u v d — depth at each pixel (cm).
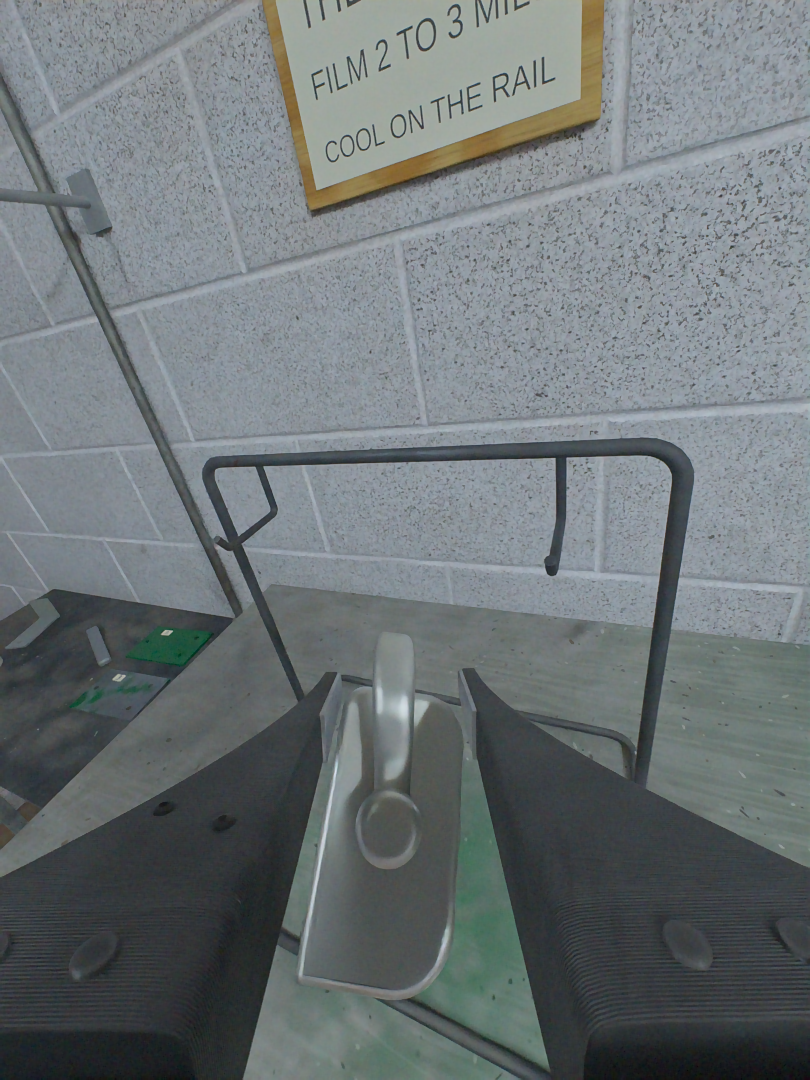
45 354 73.6
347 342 52.2
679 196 35.2
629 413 44.8
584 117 34.4
